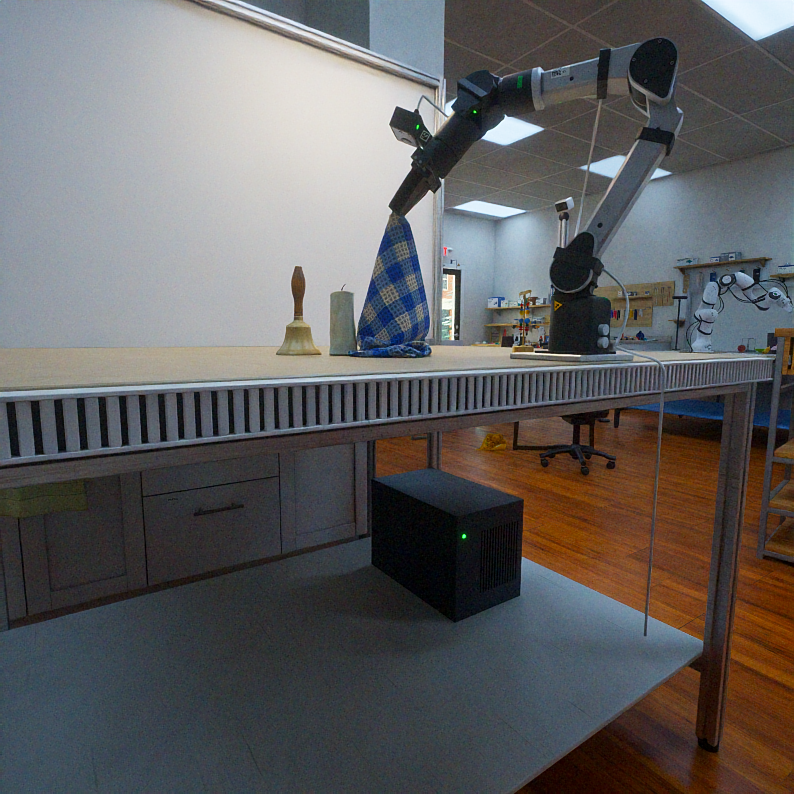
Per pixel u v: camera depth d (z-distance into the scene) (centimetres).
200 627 123.8
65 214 124.0
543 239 836.4
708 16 332.4
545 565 210.7
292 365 60.4
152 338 138.0
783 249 564.1
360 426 52.0
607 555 220.7
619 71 71.2
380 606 133.9
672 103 69.0
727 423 108.3
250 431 41.2
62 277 125.0
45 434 33.2
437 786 80.6
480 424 61.5
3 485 35.5
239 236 148.3
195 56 136.6
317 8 224.8
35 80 118.0
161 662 110.5
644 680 105.8
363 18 194.3
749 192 587.6
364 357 83.6
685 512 275.6
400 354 81.3
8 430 32.2
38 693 100.8
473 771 83.4
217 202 143.8
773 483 331.7
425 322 94.3
